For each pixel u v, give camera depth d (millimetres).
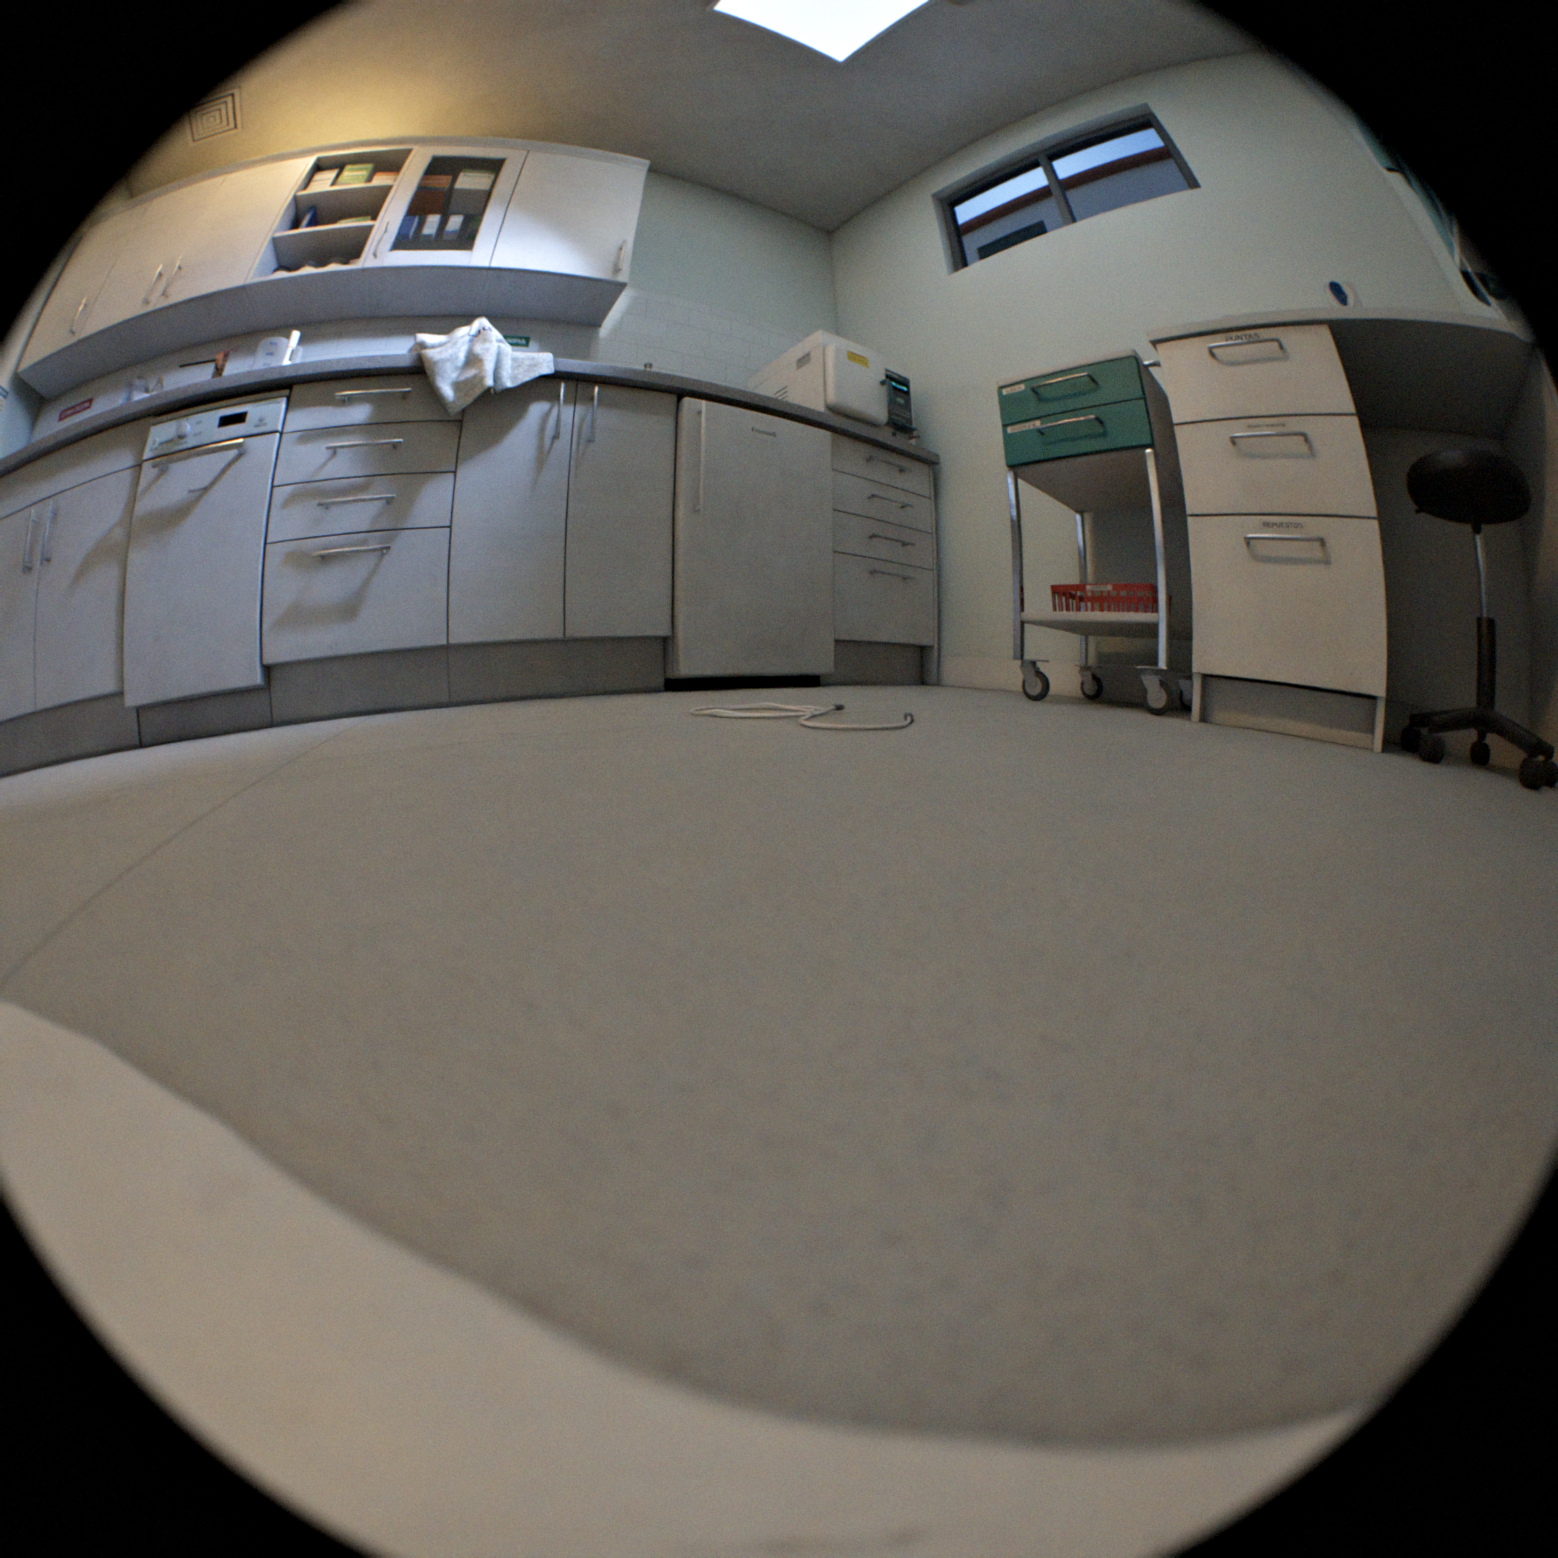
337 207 718
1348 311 299
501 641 1224
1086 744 511
